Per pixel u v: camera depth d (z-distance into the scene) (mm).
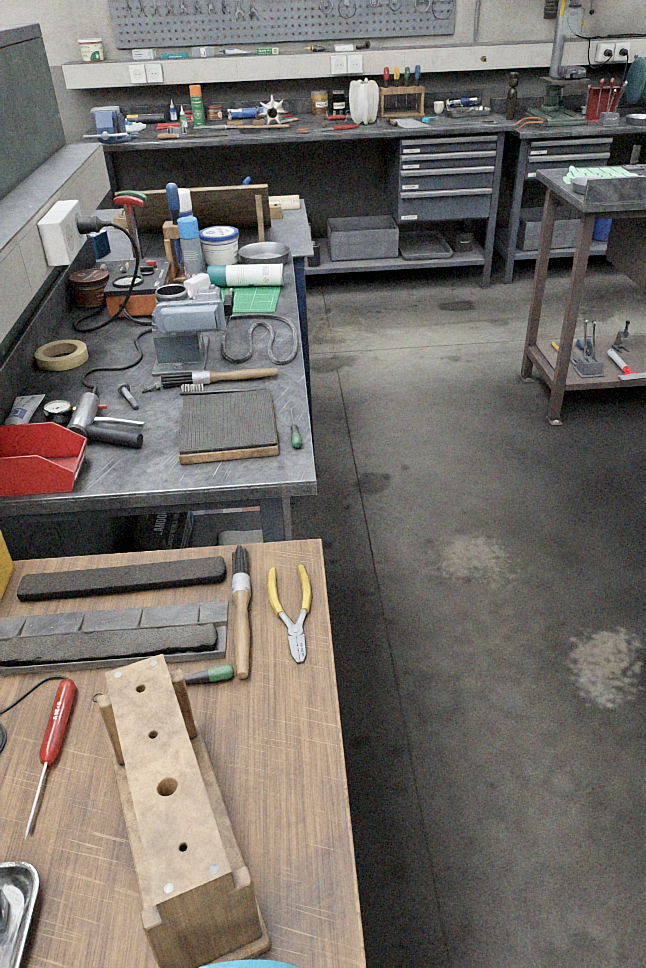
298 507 2593
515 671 1959
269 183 4467
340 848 720
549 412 3013
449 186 3939
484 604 2168
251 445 1219
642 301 4045
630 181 2425
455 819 1625
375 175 4485
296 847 722
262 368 1513
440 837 1592
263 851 720
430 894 1495
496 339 3700
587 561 2308
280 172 4435
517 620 2111
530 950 1404
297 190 4504
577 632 2066
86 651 919
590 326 3792
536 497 2594
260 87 4159
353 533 2463
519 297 4155
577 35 4029
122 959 645
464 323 3879
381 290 4319
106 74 3911
